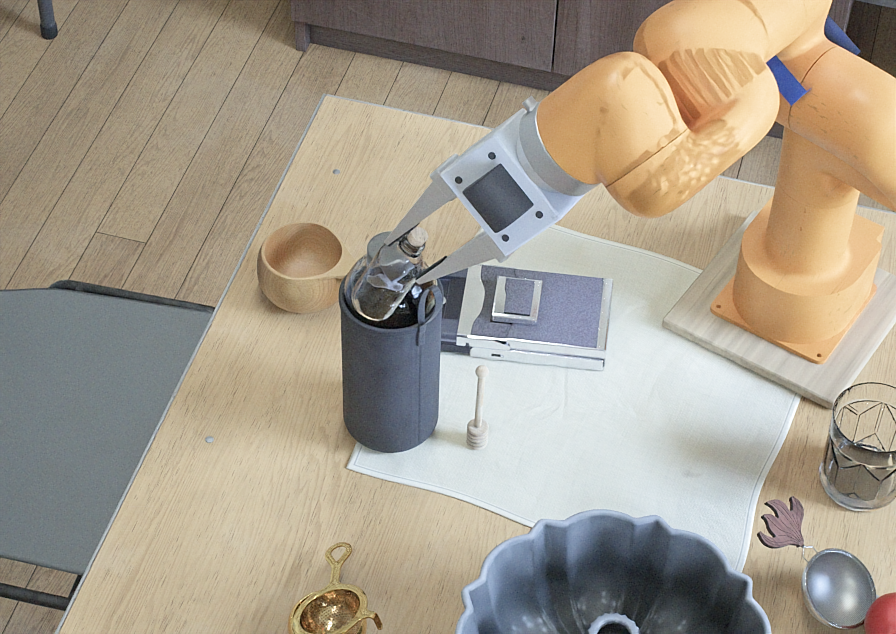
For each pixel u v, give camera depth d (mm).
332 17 3296
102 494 2206
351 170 2156
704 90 1488
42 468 2232
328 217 2107
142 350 2351
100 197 3151
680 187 1448
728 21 1498
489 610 1708
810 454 1900
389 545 1821
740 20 1503
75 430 2270
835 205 1858
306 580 1793
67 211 3128
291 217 2106
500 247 1549
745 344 1975
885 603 1726
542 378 1958
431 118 2215
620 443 1904
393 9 3245
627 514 1729
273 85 3338
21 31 3427
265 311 2014
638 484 1870
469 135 2197
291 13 3315
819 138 1611
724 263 2050
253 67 3369
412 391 1819
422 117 2216
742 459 1892
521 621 1753
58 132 3253
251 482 1867
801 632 1762
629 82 1432
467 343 1960
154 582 1788
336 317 2010
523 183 1510
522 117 1503
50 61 3373
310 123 2207
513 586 1741
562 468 1882
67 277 3032
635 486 1869
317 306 1983
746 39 1501
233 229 3107
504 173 1509
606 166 1454
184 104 3303
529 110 1502
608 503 1855
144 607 1770
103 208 3134
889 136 1583
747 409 1934
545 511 1848
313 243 2038
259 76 3353
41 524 2176
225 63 3375
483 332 1957
